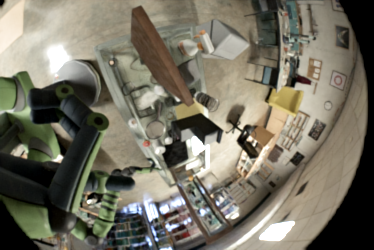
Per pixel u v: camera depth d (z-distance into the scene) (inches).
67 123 2.26
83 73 35.27
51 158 13.21
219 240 106.45
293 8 46.78
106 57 44.88
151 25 6.34
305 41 34.00
